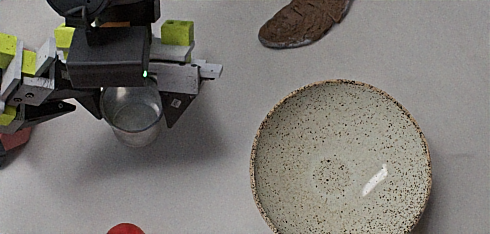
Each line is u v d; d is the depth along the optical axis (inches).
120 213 25.54
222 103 27.01
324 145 25.75
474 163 26.16
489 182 25.89
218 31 28.04
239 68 27.50
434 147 26.40
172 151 26.36
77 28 16.94
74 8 15.07
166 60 19.65
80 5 15.05
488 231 25.22
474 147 26.39
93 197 25.73
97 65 16.01
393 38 27.97
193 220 25.47
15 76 16.45
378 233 23.34
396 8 28.45
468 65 27.59
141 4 18.46
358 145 25.61
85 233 25.26
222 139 26.52
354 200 25.02
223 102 27.02
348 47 27.82
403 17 28.31
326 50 27.77
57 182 25.92
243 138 26.53
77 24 15.46
